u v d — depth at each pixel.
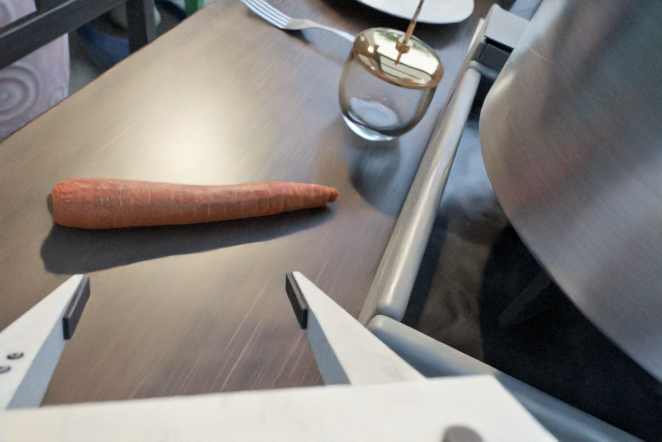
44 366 0.133
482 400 0.085
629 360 0.249
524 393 0.196
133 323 0.256
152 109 0.361
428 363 0.197
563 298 0.242
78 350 0.240
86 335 0.245
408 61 0.359
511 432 0.078
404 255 0.227
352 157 0.387
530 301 0.225
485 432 0.077
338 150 0.388
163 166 0.329
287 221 0.327
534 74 0.201
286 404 0.080
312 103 0.418
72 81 1.485
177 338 0.257
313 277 0.304
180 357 0.251
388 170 0.389
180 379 0.244
